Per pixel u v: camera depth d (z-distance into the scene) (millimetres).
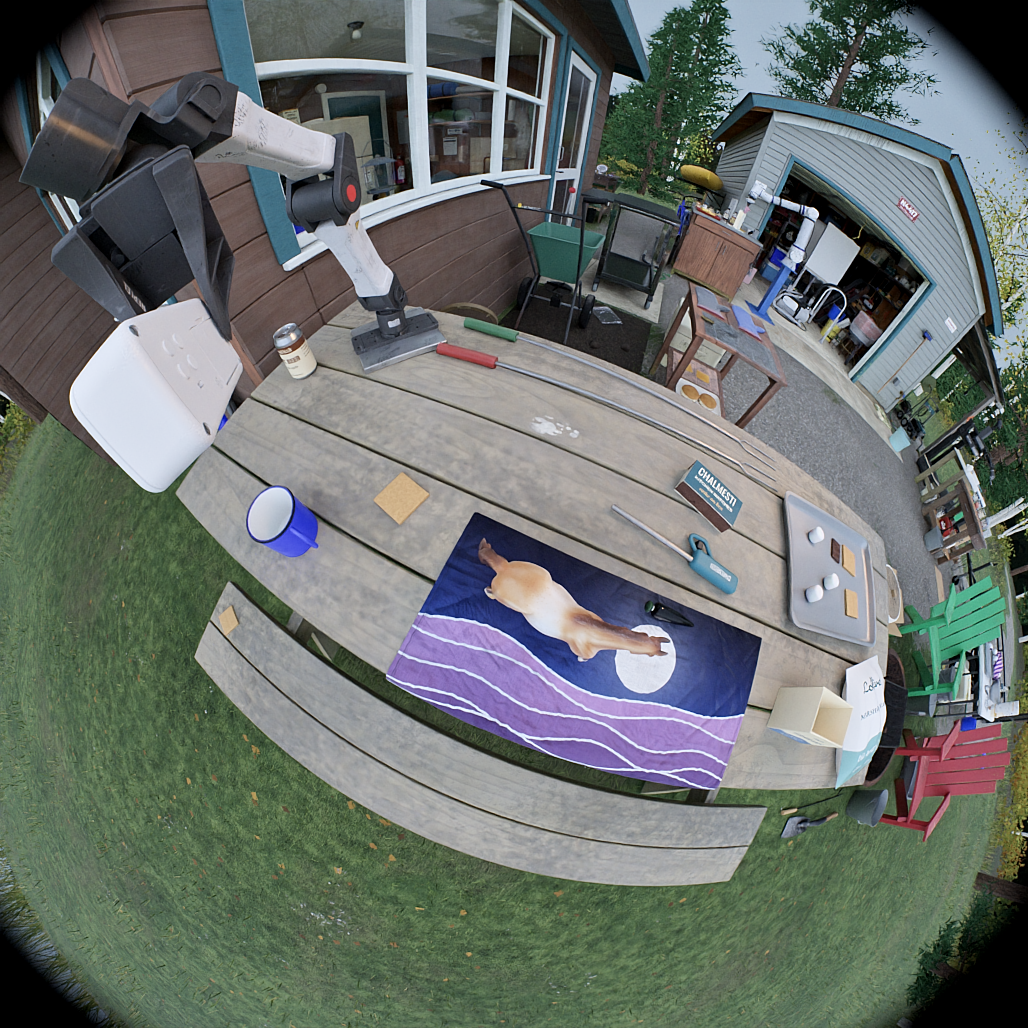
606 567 431
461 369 584
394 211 661
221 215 266
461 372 580
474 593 405
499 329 613
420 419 524
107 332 760
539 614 283
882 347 1718
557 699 352
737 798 754
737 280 2267
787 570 435
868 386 2285
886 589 420
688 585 424
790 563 421
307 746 518
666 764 308
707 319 949
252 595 1055
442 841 448
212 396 89
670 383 1178
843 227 1977
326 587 395
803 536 468
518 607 286
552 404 554
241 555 401
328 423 516
